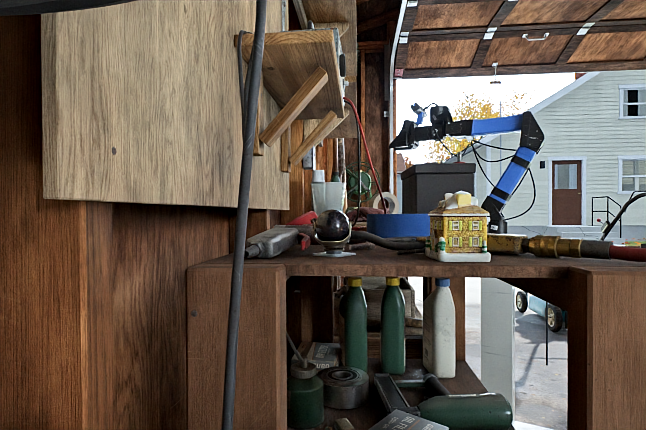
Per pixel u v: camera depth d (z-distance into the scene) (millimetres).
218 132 563
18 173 310
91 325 314
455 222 412
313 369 754
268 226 933
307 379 748
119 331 501
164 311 617
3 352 313
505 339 1371
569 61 3459
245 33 643
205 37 516
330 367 903
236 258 289
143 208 558
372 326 1333
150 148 378
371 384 923
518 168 1369
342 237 451
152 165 382
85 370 308
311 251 530
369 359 1081
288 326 1528
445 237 413
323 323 1108
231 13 623
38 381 310
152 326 581
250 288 368
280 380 369
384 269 393
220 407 372
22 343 311
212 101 540
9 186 311
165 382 619
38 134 308
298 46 634
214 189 546
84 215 307
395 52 3663
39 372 310
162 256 612
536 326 3024
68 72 272
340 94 893
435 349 954
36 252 309
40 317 309
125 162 338
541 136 1315
